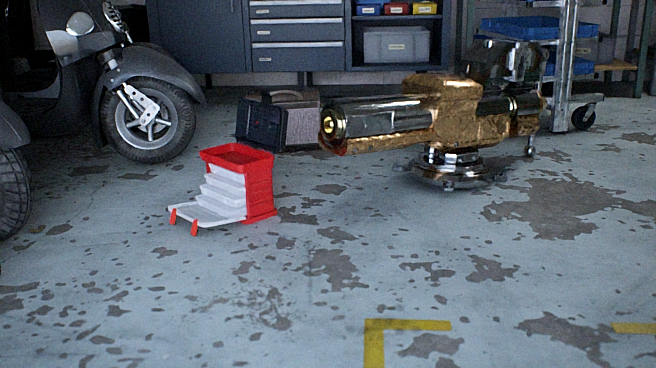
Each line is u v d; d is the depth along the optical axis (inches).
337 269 76.15
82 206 98.28
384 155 119.57
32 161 121.74
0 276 76.67
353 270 75.80
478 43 104.61
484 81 101.63
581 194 97.67
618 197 96.08
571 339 61.12
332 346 61.04
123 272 76.84
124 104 111.91
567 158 114.95
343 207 95.09
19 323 66.43
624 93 166.26
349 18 155.41
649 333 61.66
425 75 97.52
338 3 154.43
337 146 89.25
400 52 162.55
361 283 72.72
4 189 80.11
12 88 134.21
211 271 76.50
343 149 88.16
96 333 64.25
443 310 66.72
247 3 155.96
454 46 182.56
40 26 189.18
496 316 65.35
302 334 63.12
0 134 77.69
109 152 126.24
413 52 162.05
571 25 122.90
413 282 72.63
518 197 97.15
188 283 73.78
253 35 158.43
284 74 188.71
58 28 105.12
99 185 107.46
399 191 100.98
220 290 72.01
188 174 111.82
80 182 109.20
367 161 116.31
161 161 117.23
